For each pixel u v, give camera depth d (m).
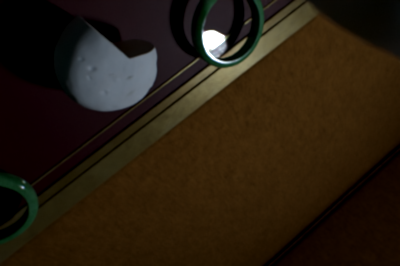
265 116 0.580
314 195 0.854
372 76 0.701
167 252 0.634
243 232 0.754
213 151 0.555
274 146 0.642
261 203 0.729
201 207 0.617
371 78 0.703
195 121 0.499
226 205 0.659
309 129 0.678
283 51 0.520
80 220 0.478
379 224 0.851
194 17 0.227
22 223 0.235
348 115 0.733
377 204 0.888
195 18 0.226
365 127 0.807
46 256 0.478
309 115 0.651
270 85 0.545
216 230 0.687
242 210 0.701
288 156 0.689
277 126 0.614
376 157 0.946
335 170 0.843
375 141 0.882
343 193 0.955
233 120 0.542
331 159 0.800
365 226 0.863
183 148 0.514
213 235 0.691
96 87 0.180
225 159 0.582
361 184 0.961
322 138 0.725
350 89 0.682
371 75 0.697
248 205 0.704
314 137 0.705
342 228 0.886
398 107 0.848
